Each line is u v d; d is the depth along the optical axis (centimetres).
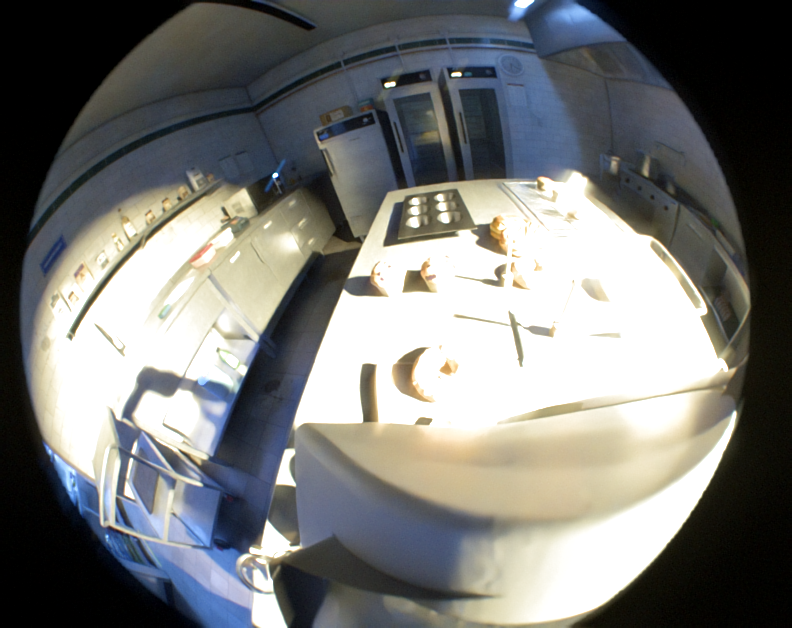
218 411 119.5
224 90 125.9
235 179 186.7
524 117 158.6
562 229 45.2
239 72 108.8
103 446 32.6
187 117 100.2
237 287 136.2
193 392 138.3
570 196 58.3
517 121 165.7
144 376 66.0
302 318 194.7
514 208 58.4
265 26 48.6
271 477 100.6
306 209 217.2
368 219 225.9
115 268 76.1
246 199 155.8
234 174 183.7
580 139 148.0
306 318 193.0
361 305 45.0
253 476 101.7
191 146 120.5
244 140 185.0
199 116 113.4
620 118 82.2
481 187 76.0
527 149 188.2
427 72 107.5
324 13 57.6
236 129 168.0
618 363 21.0
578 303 30.5
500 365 28.6
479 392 27.0
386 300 44.1
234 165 180.7
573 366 24.2
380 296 45.4
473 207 64.0
